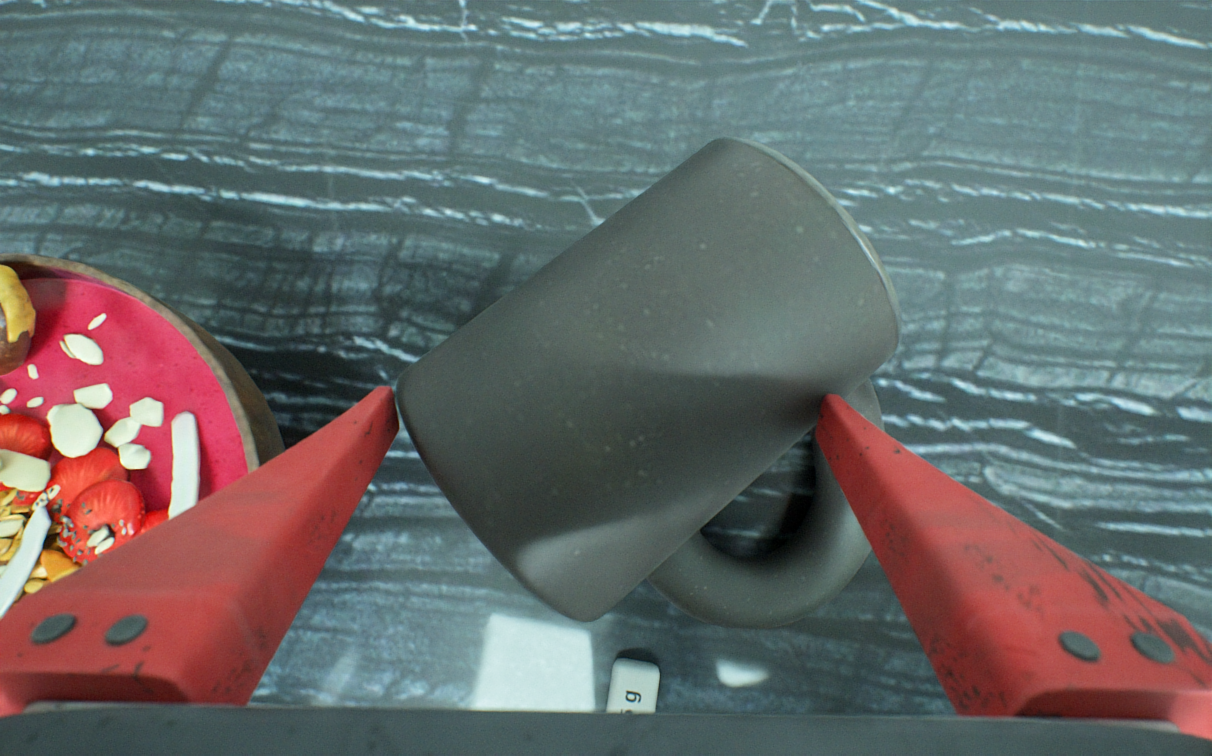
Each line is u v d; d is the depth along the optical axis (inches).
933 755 2.42
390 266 8.73
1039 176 8.34
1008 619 3.27
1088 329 8.11
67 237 9.04
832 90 8.62
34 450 6.47
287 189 8.93
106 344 6.72
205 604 3.28
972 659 3.35
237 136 9.05
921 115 8.51
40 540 6.09
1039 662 3.04
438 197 8.79
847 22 8.70
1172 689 2.90
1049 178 8.33
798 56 8.69
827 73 8.65
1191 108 8.32
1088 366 8.07
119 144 9.14
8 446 6.46
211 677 3.15
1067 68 8.46
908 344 8.22
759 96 8.67
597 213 8.63
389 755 2.39
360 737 2.45
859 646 7.89
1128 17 8.49
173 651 3.02
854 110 8.57
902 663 7.84
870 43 8.65
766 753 2.42
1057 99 8.43
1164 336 8.05
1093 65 8.45
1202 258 8.12
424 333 8.60
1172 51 8.41
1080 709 2.98
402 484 8.42
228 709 2.60
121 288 6.31
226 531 3.80
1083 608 3.33
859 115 8.56
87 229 9.04
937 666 3.70
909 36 8.63
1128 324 8.09
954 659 3.52
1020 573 3.57
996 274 8.25
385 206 8.82
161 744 2.42
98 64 9.29
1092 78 8.43
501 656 8.12
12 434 6.49
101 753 2.39
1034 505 7.94
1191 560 7.77
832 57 8.66
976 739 2.49
